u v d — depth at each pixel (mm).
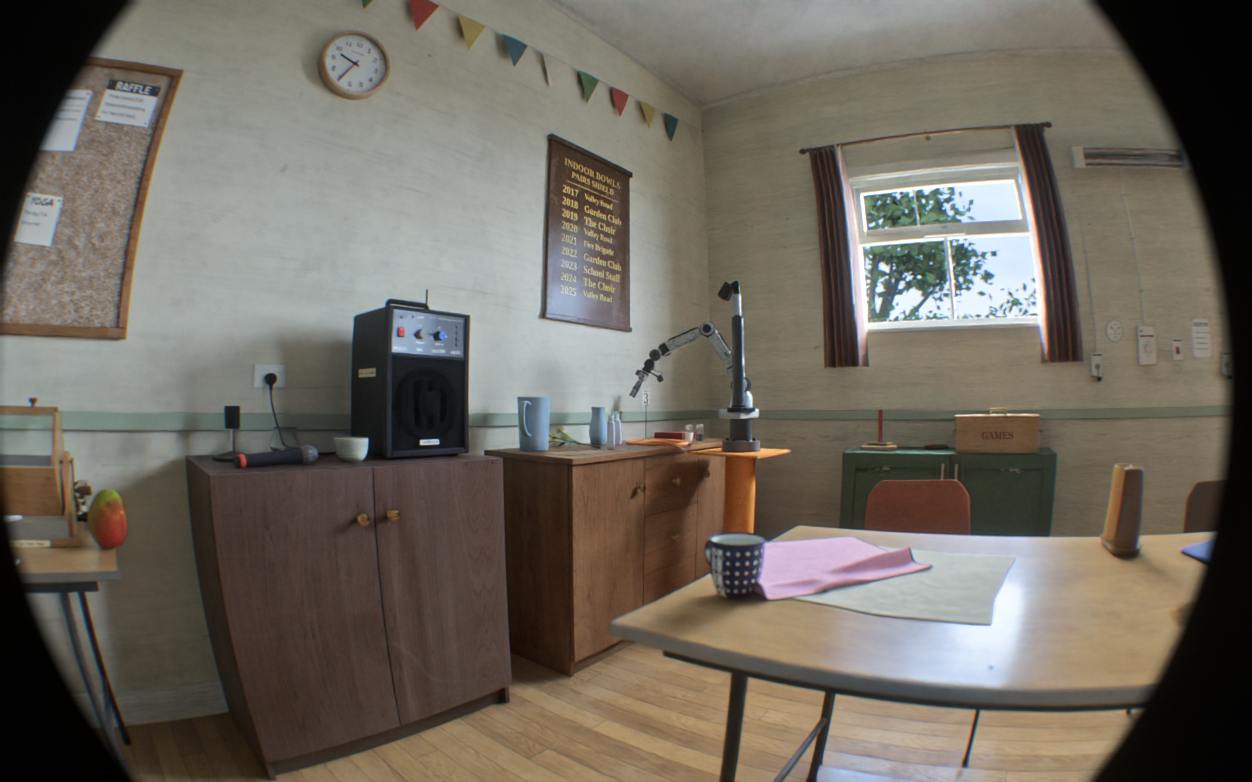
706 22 2671
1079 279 2175
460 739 1404
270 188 1480
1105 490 2052
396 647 1346
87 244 974
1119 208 1954
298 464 1279
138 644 1052
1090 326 2142
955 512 1540
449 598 1503
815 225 3214
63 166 853
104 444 1055
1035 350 2371
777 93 3336
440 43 1970
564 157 2565
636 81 3093
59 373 931
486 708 1618
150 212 1148
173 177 1195
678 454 2435
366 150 1760
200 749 989
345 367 1740
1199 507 870
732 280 3578
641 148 3112
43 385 884
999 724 1174
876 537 1134
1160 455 1819
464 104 2101
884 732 1325
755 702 1653
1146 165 1731
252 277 1458
